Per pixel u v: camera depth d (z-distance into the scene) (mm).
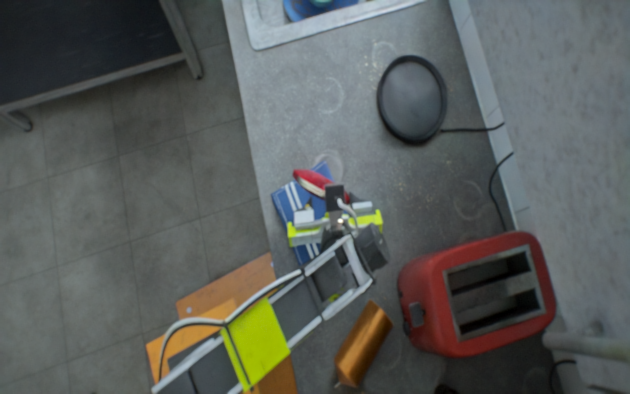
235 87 1910
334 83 963
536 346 885
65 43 1643
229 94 1901
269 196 903
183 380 472
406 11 1011
